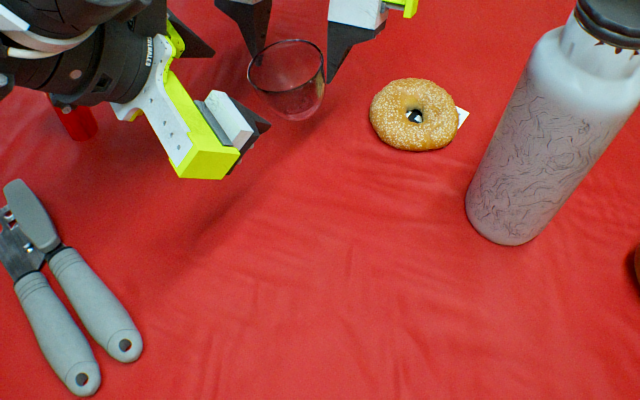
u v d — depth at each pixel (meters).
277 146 0.501
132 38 0.290
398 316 0.395
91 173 0.483
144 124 0.520
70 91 0.280
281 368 0.372
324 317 0.396
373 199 0.462
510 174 0.361
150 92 0.299
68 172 0.484
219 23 0.618
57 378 0.366
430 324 0.391
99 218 0.452
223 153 0.282
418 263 0.423
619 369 0.363
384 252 0.430
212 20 0.622
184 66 0.572
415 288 0.409
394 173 0.479
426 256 0.427
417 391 0.360
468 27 0.608
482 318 0.392
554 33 0.308
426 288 0.409
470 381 0.363
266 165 0.487
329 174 0.480
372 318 0.395
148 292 0.409
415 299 0.404
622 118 0.290
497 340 0.381
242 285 0.413
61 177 0.480
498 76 0.557
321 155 0.493
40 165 0.489
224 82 0.556
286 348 0.381
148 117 0.298
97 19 0.217
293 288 0.411
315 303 0.403
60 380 0.365
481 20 0.616
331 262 0.425
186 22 0.620
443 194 0.464
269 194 0.467
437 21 0.616
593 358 0.369
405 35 0.600
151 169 0.485
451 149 0.496
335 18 0.383
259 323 0.393
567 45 0.286
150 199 0.465
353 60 0.575
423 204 0.458
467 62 0.571
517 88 0.332
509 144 0.349
